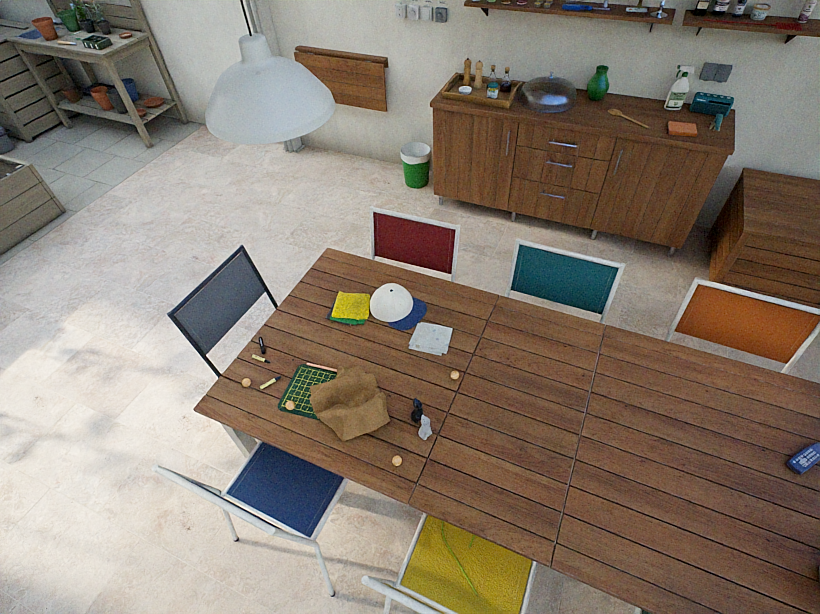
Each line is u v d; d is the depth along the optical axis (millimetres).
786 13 2523
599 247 3411
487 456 1626
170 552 2171
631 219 3179
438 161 3481
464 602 1611
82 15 4237
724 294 1972
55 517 2300
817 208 2721
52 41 4212
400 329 2011
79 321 3145
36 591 2091
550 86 2963
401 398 1791
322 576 2079
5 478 2443
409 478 1586
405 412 1751
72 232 3787
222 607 2018
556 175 3176
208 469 2426
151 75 4739
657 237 3194
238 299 2291
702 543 1420
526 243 2185
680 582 1356
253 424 1745
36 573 2139
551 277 2239
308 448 1673
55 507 2332
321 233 3650
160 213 3909
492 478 1575
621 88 3089
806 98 2739
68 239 3729
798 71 2669
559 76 3190
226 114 1146
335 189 4034
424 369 1874
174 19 4150
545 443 1649
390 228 2442
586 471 1577
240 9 3817
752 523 1452
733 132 2736
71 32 4351
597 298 2203
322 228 3690
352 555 2129
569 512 1493
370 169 4217
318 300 2147
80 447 2539
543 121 2935
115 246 3649
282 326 2053
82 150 4649
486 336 1971
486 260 3371
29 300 3296
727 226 3031
